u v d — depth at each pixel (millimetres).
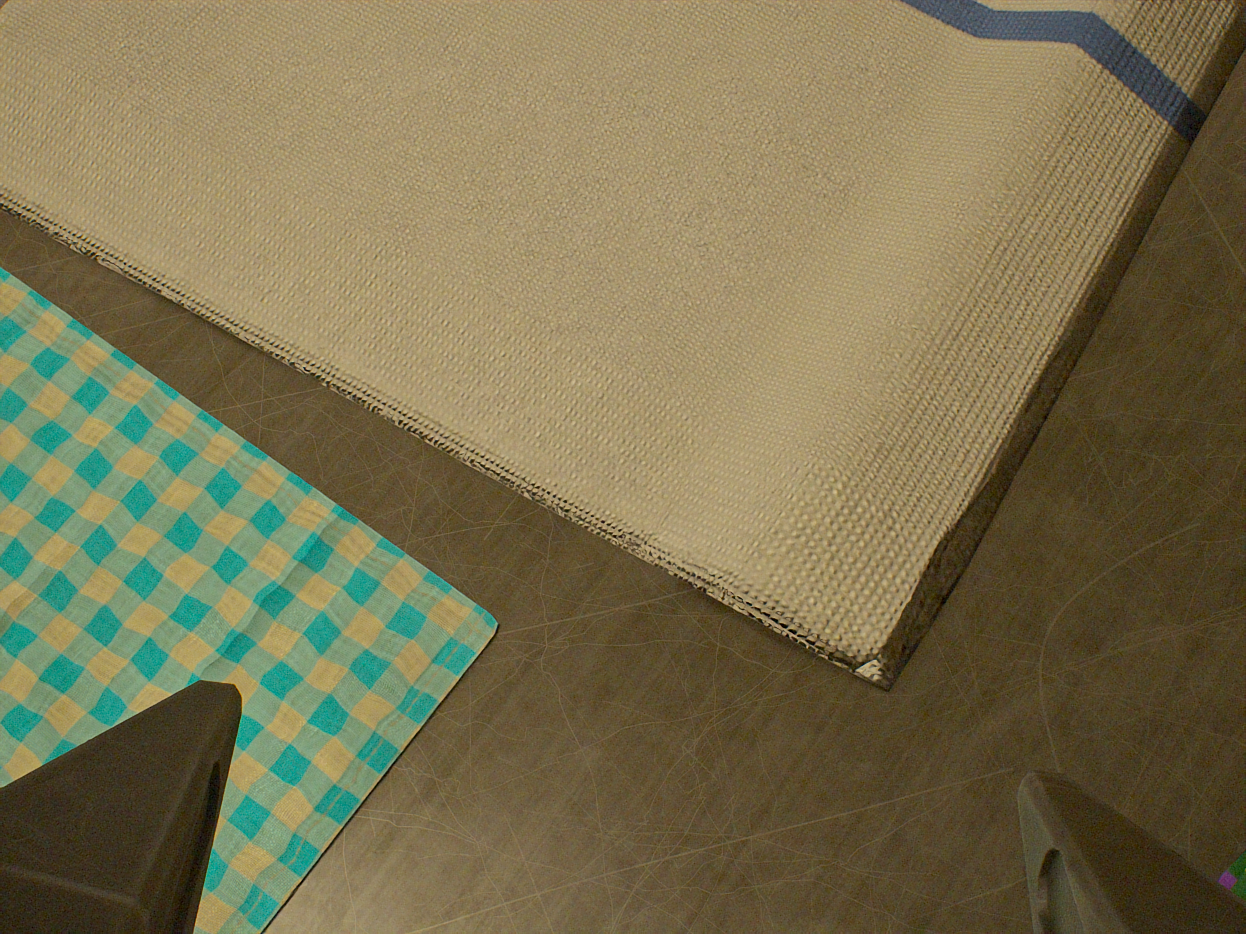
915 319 476
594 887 435
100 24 522
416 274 494
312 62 521
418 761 447
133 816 129
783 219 501
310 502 472
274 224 500
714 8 529
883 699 454
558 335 486
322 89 517
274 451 479
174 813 130
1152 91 513
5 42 519
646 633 460
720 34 525
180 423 481
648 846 439
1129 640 460
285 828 440
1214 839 440
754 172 506
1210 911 137
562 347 485
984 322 482
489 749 448
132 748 139
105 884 120
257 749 447
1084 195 500
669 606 463
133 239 500
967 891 435
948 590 463
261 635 458
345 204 502
